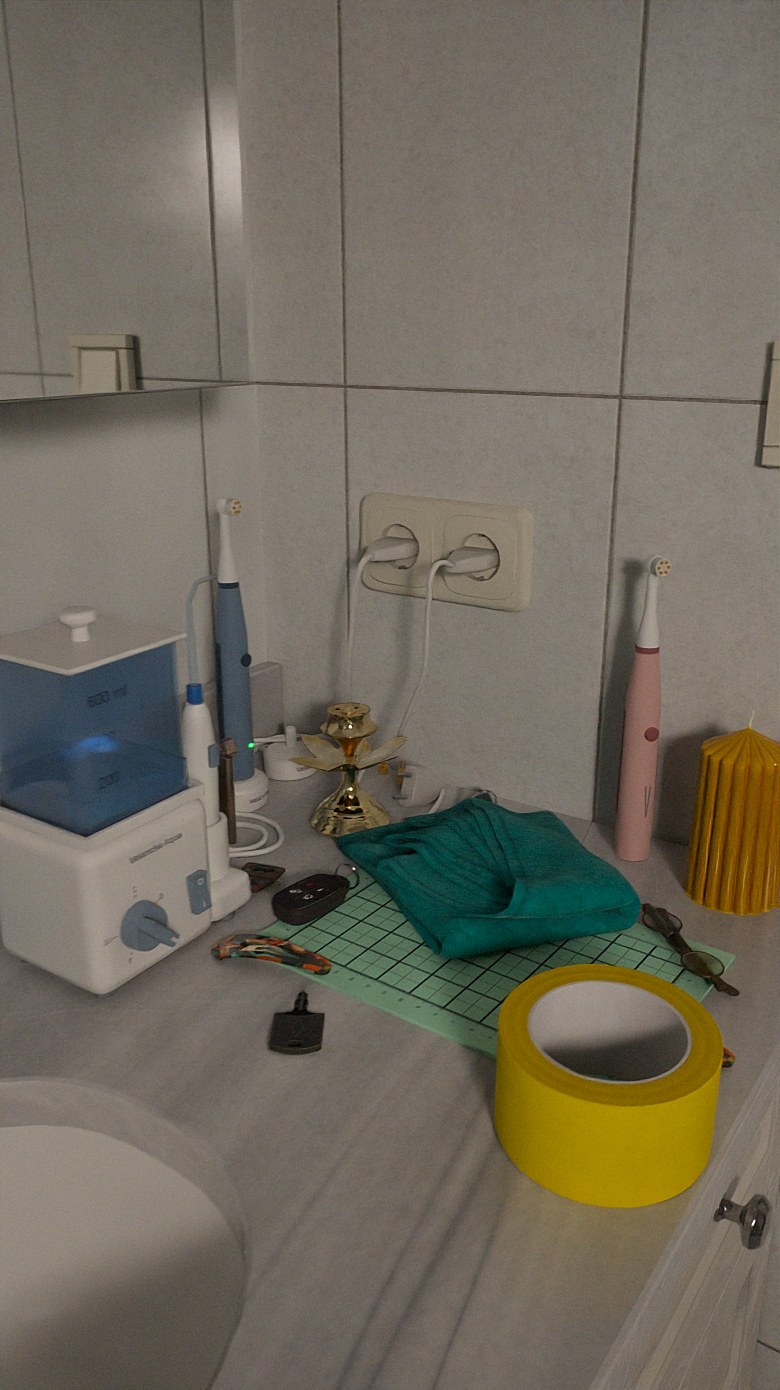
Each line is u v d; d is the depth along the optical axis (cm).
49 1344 62.2
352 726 86.2
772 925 75.4
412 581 93.8
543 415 84.0
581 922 73.0
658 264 76.2
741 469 76.8
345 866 83.7
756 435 75.6
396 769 102.0
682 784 86.1
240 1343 44.8
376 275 88.8
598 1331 45.3
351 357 92.3
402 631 97.2
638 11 72.4
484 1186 52.9
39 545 82.3
